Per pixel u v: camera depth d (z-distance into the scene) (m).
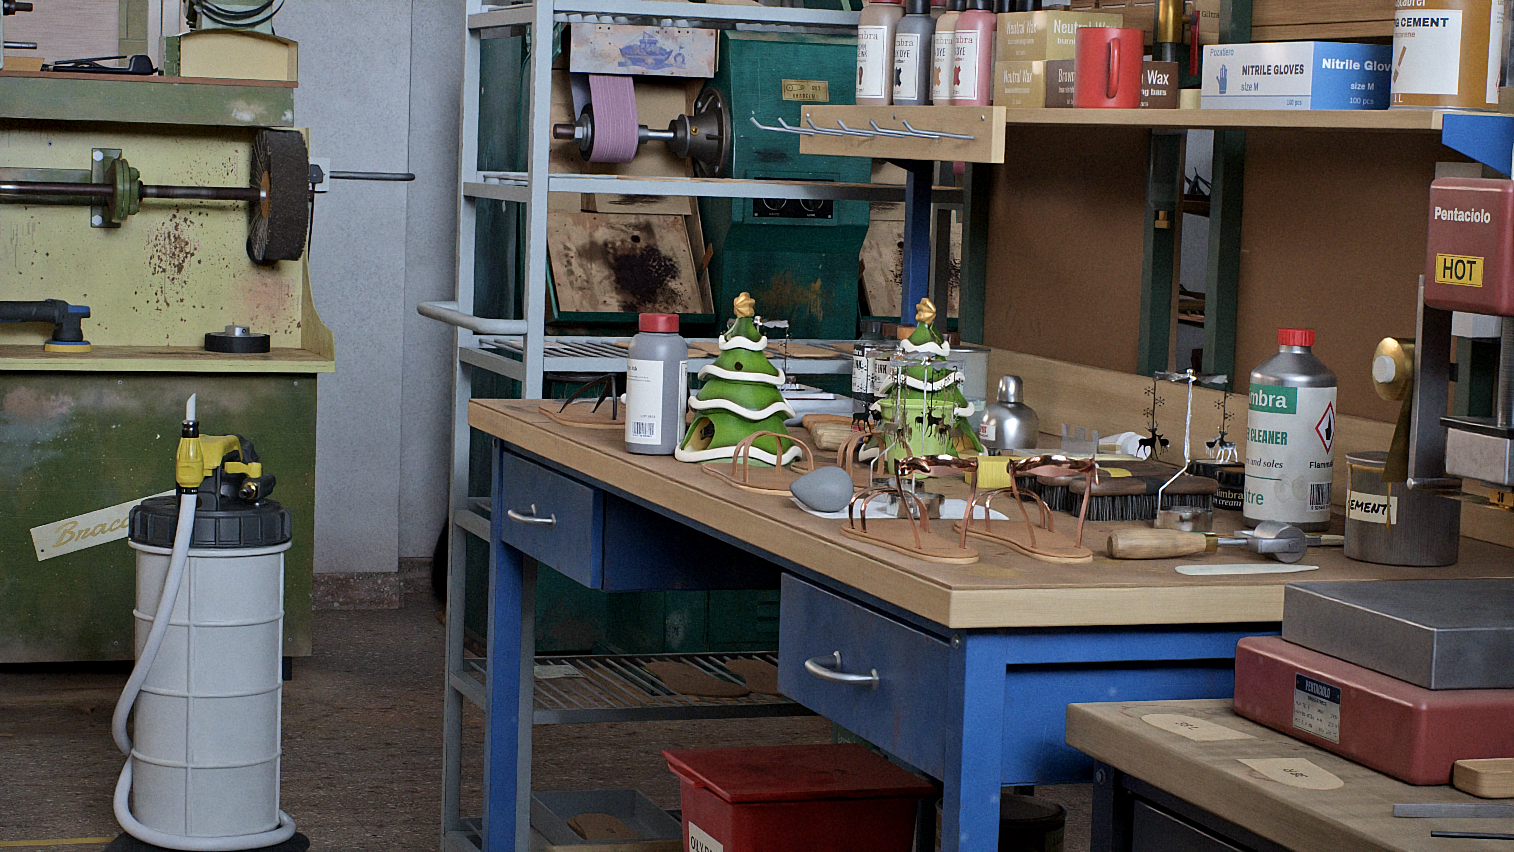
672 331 3.609
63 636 6.771
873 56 4.216
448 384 8.336
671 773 6.108
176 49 6.763
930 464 2.756
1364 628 2.459
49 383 6.704
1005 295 4.411
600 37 6.664
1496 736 2.353
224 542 5.126
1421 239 3.344
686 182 4.390
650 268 6.810
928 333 3.596
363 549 8.029
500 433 4.117
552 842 4.670
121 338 7.042
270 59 6.936
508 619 4.274
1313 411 3.073
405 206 7.972
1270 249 3.666
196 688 5.150
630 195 6.915
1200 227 8.198
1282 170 3.639
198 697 5.149
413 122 8.229
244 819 5.205
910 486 3.206
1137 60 3.555
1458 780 2.327
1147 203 3.911
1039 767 2.759
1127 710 2.618
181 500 5.079
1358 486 2.886
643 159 6.953
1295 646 2.558
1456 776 2.329
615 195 6.902
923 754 2.779
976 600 2.641
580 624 7.219
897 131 3.840
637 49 6.694
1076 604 2.673
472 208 4.722
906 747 2.819
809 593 3.066
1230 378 3.751
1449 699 2.341
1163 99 3.658
